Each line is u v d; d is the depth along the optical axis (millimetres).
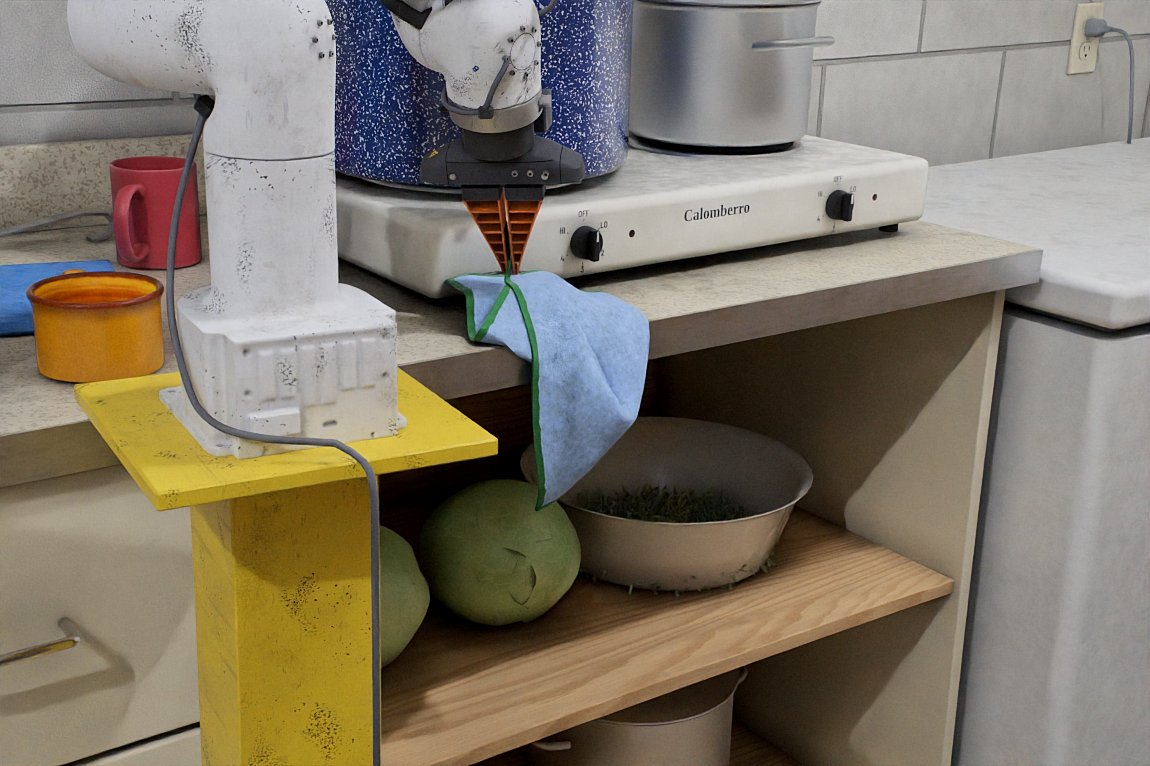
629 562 1767
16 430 1077
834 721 2071
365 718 1062
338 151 1487
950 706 1902
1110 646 1848
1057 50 2606
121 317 1164
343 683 1045
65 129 1661
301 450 948
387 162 1452
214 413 938
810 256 1648
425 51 1232
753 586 1816
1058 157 2461
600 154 1503
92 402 1023
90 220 1680
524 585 1635
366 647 1046
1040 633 1827
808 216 1637
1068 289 1712
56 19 1626
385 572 1538
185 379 947
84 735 1184
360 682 1052
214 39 909
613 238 1486
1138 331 1728
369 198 1460
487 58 1194
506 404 2101
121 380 1068
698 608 1757
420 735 1484
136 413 1004
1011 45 2535
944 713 1905
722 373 2136
